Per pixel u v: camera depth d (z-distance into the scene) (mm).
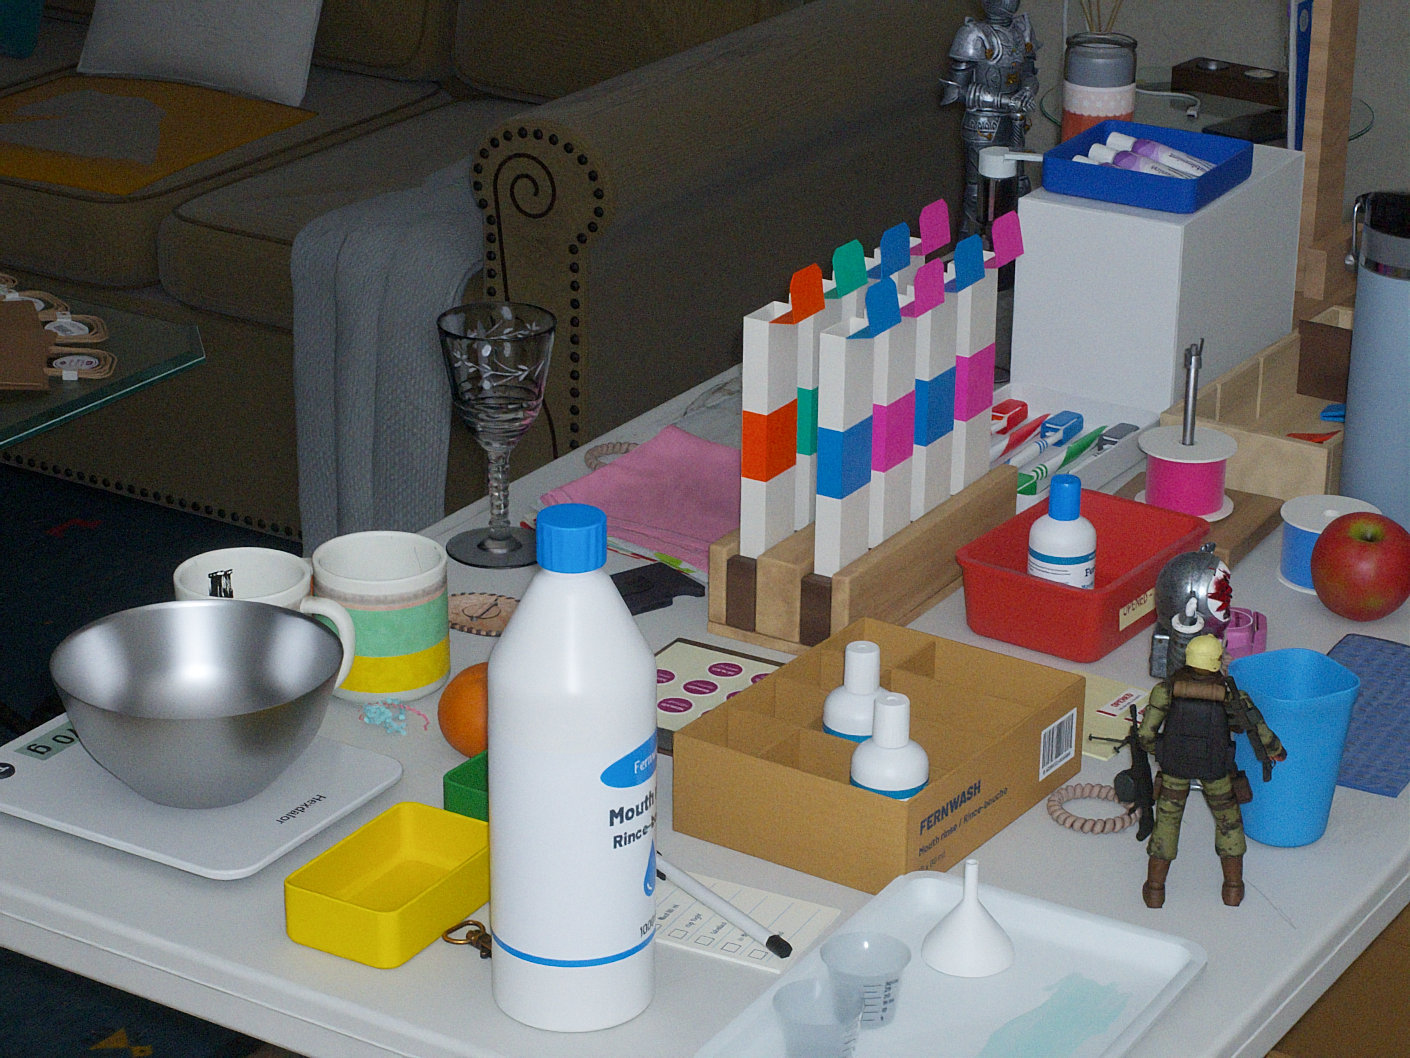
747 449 2202
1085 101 2873
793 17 4253
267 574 2148
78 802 1972
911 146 4438
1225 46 4418
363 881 1915
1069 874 1943
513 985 1776
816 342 2222
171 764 1916
